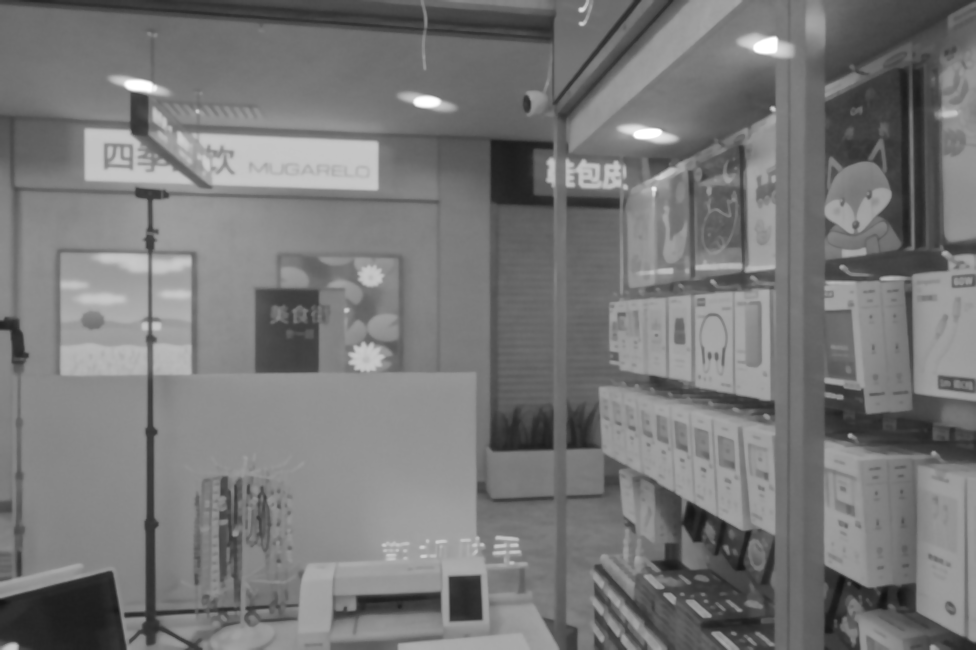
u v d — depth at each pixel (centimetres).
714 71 129.4
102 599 157.1
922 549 84.1
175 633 177.6
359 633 172.8
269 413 216.4
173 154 449.0
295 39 432.7
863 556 90.3
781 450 85.6
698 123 163.1
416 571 184.0
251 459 215.8
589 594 413.0
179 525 213.2
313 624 173.9
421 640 177.0
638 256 185.0
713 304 132.8
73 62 471.0
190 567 213.7
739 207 133.6
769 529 113.4
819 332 81.6
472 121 608.3
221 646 177.3
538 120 605.3
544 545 504.1
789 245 84.3
